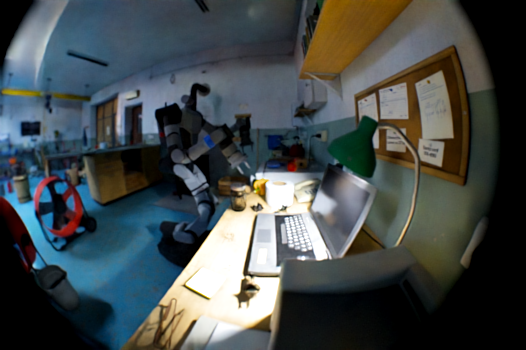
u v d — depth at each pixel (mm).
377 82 414
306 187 882
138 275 747
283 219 573
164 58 2991
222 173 2998
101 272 588
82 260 576
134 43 2073
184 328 136
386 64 335
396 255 116
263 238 457
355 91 604
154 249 1133
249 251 420
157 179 3110
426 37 128
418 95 213
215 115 2975
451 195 105
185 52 2900
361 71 516
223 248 433
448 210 103
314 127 1509
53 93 1805
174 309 166
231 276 312
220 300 230
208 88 2955
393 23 227
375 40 354
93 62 1994
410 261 89
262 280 296
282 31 2285
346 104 726
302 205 730
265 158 2846
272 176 1088
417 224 195
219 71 2900
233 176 2990
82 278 402
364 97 513
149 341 75
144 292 604
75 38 1091
